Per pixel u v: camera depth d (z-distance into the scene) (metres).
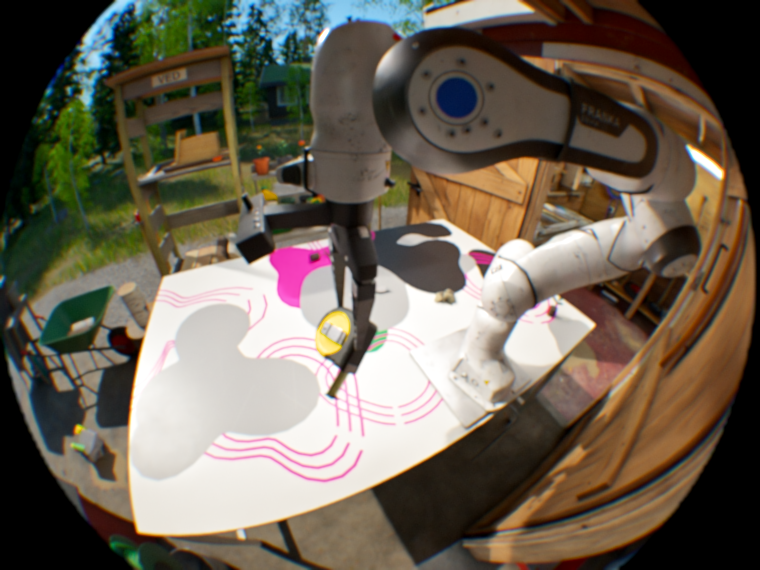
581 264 0.373
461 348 0.666
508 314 0.432
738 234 0.147
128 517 0.577
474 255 1.289
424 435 0.556
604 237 0.341
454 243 1.388
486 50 0.104
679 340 0.385
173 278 1.021
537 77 0.111
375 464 0.495
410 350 0.780
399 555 0.790
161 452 0.426
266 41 19.592
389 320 0.886
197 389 0.601
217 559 0.598
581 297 2.484
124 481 0.770
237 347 0.745
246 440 0.510
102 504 0.518
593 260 0.356
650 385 0.479
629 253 0.306
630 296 2.151
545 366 0.715
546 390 1.561
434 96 0.118
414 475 1.153
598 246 0.348
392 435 0.556
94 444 0.785
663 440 0.227
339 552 0.794
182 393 0.580
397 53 0.120
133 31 5.986
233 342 0.760
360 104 0.197
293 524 0.891
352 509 0.991
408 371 0.715
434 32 0.109
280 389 0.642
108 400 1.180
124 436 1.020
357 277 0.276
